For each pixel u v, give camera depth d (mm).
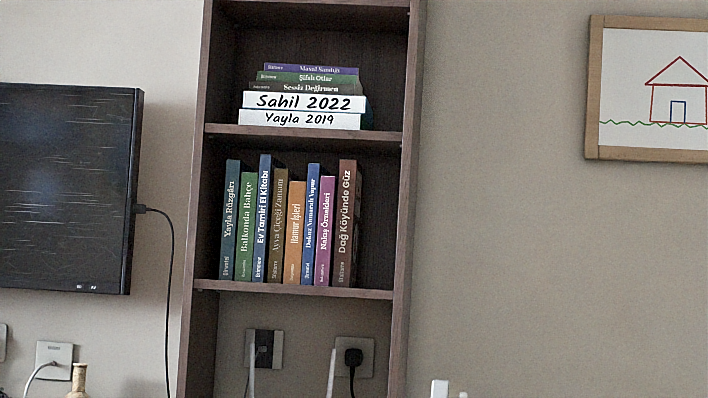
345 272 2460
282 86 2500
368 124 2588
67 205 2639
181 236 2712
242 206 2479
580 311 2617
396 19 2562
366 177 2676
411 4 2441
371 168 2676
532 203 2645
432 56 2692
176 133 2732
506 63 2675
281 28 2714
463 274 2647
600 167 2638
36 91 2665
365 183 2675
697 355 2586
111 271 2618
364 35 2702
